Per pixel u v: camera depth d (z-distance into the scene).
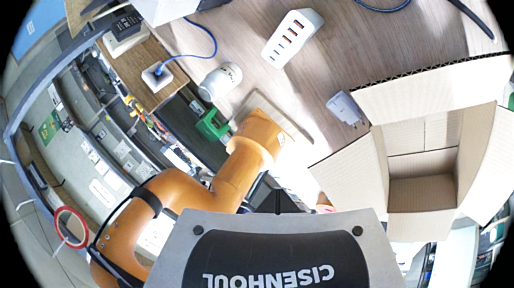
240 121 0.436
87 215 0.898
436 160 0.192
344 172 0.187
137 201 0.179
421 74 0.058
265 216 0.080
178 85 0.369
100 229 0.121
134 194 0.189
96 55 0.978
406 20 0.105
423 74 0.057
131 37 0.253
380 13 0.122
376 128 0.191
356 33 0.163
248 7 0.205
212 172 1.436
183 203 0.241
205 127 1.618
